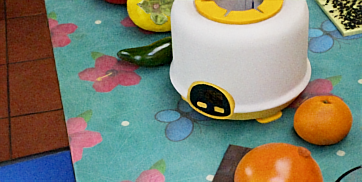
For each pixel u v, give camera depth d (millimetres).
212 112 792
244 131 798
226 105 774
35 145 1854
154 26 924
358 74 863
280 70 752
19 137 1880
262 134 793
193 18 738
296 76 779
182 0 765
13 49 2184
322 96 766
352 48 903
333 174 741
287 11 737
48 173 1146
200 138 793
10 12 2343
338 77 860
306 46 778
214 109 788
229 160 758
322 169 747
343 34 920
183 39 749
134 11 920
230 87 756
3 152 1841
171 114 827
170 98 849
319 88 847
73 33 963
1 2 2393
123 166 767
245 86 754
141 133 805
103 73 893
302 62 779
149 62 877
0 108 1975
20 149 1845
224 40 719
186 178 749
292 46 742
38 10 2343
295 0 752
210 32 724
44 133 1887
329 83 853
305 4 758
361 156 758
